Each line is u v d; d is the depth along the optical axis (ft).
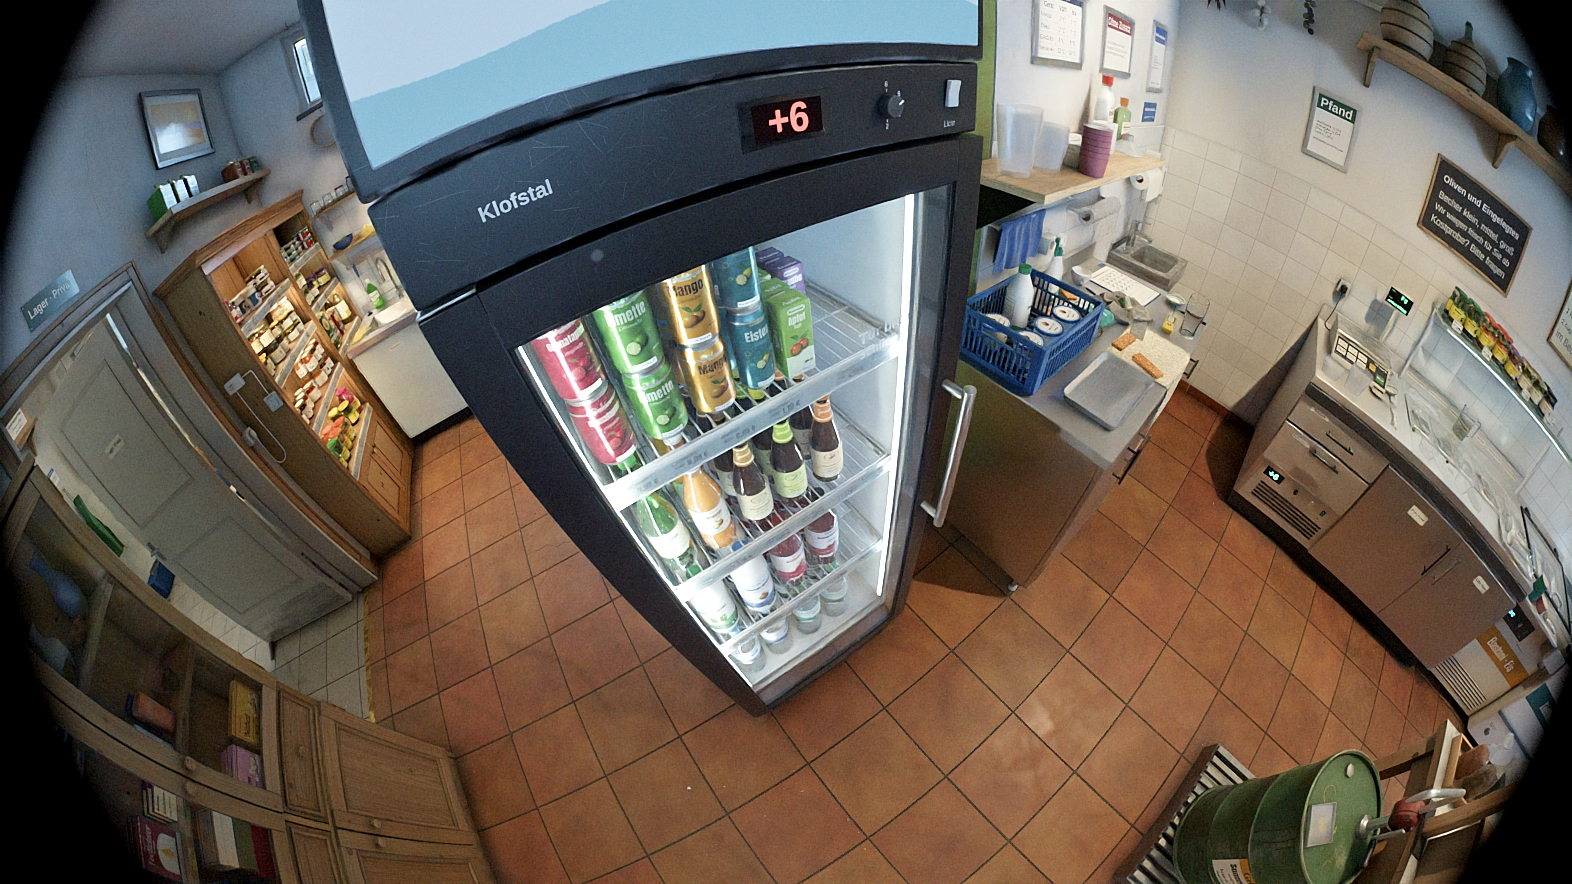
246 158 3.896
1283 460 4.400
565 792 3.851
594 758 4.209
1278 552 4.759
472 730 4.296
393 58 0.500
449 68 0.585
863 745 4.270
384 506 6.195
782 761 4.207
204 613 4.567
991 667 4.733
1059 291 5.217
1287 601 4.163
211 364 3.069
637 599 1.813
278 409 4.148
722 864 3.325
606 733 4.456
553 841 3.362
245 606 3.998
